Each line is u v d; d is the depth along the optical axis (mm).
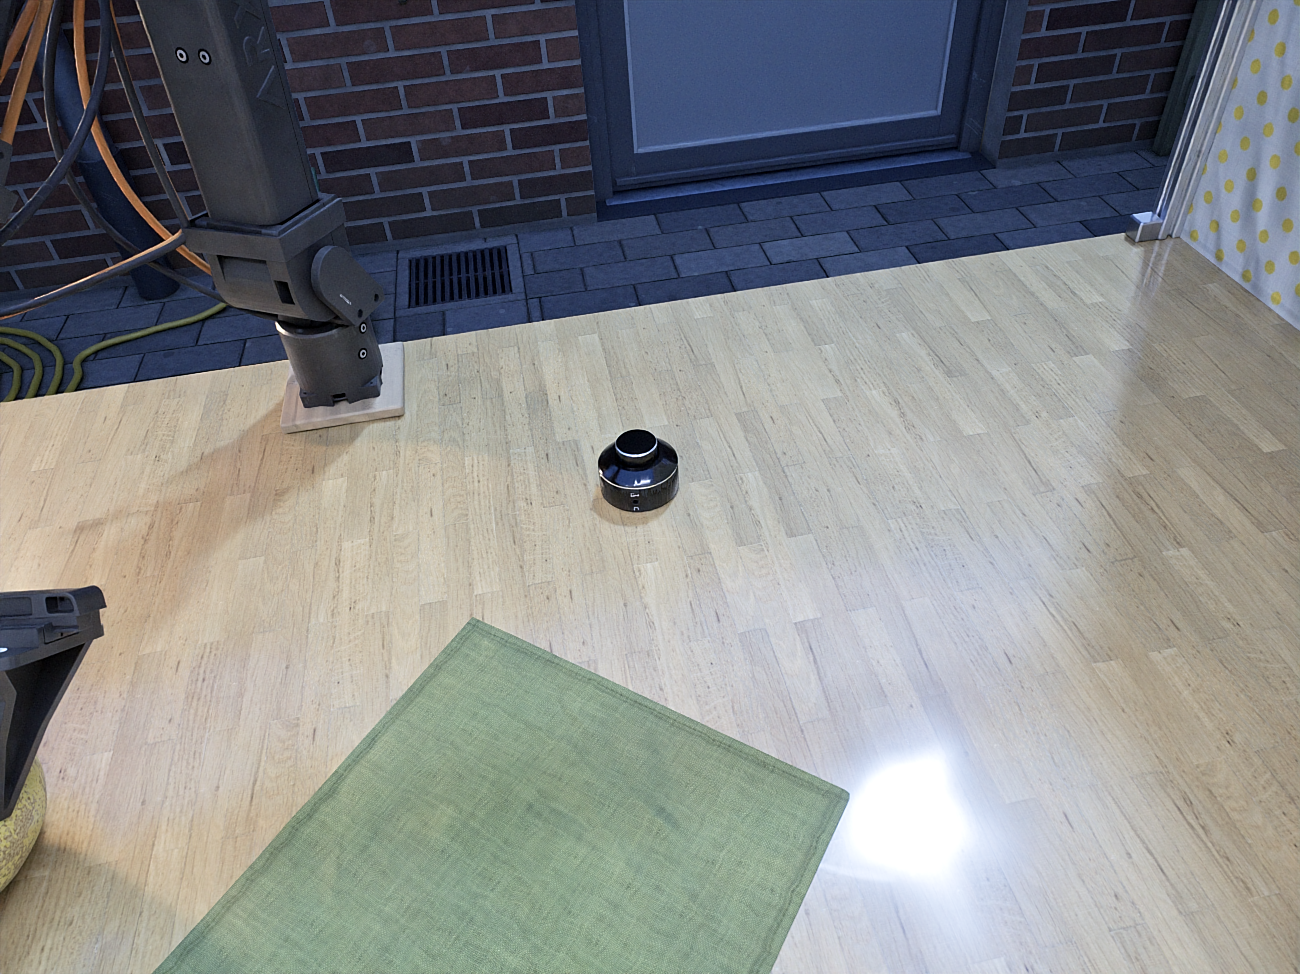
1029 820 425
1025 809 429
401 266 2322
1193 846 412
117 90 2046
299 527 592
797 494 589
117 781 466
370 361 665
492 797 447
